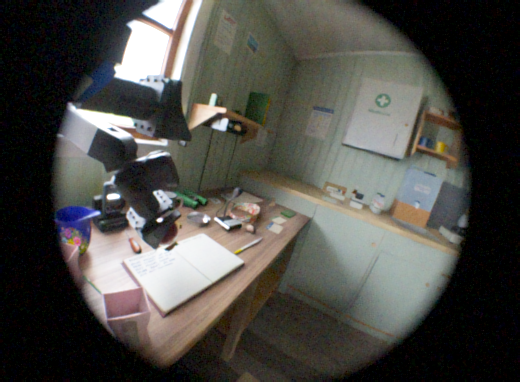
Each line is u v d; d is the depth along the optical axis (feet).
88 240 1.394
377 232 3.773
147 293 1.299
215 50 3.145
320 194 4.911
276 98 5.721
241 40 3.604
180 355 1.004
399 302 3.609
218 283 1.658
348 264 4.097
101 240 1.681
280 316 4.171
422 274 3.377
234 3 3.016
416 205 4.336
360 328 4.154
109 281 1.284
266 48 4.382
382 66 4.856
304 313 4.419
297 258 4.665
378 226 3.714
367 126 4.741
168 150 3.064
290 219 3.793
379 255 3.779
